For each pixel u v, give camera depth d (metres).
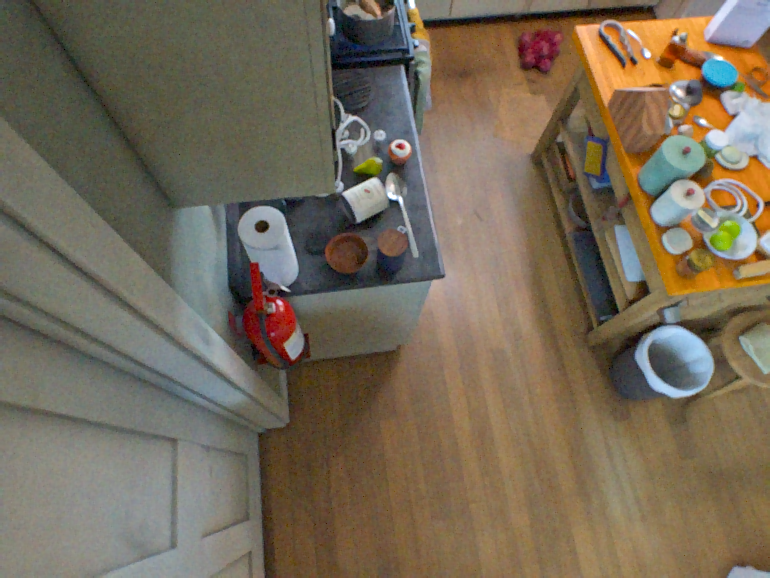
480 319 2.413
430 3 2.891
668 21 2.122
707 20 2.135
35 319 0.644
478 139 2.804
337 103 1.695
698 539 2.097
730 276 1.689
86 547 0.771
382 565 2.010
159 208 0.883
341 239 1.497
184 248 1.004
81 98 0.638
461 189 2.678
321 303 1.592
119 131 0.747
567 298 2.473
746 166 1.861
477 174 2.718
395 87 1.764
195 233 1.098
